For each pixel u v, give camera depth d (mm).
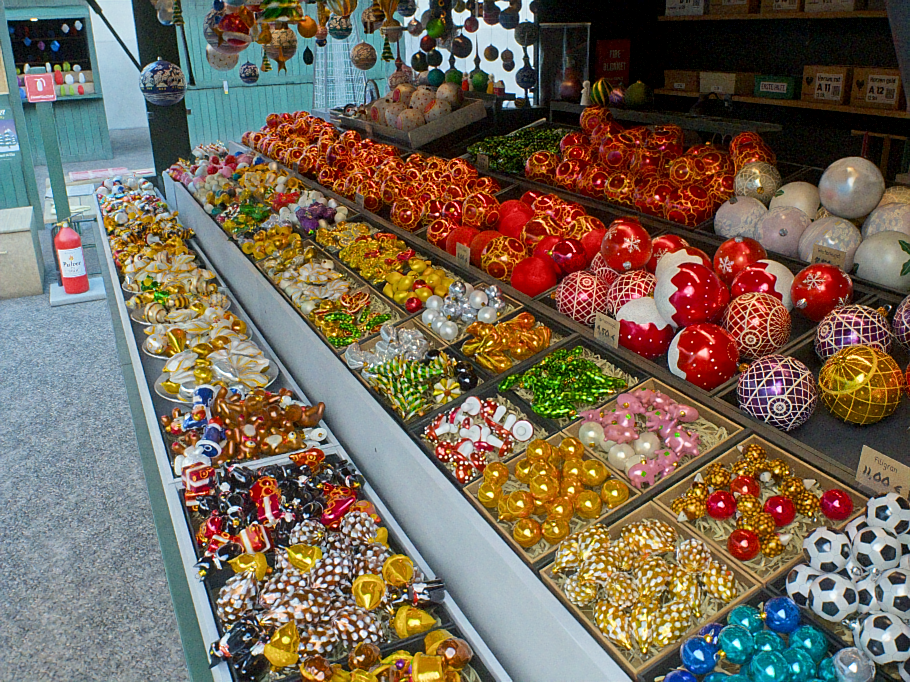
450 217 1551
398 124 2241
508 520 805
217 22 2374
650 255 1095
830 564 592
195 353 1418
